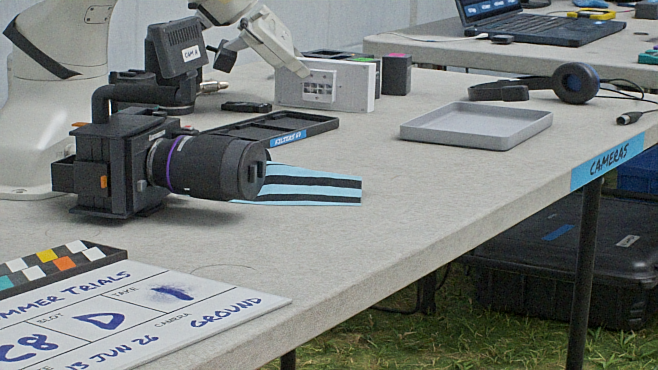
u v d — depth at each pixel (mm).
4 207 1474
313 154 1740
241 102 2013
